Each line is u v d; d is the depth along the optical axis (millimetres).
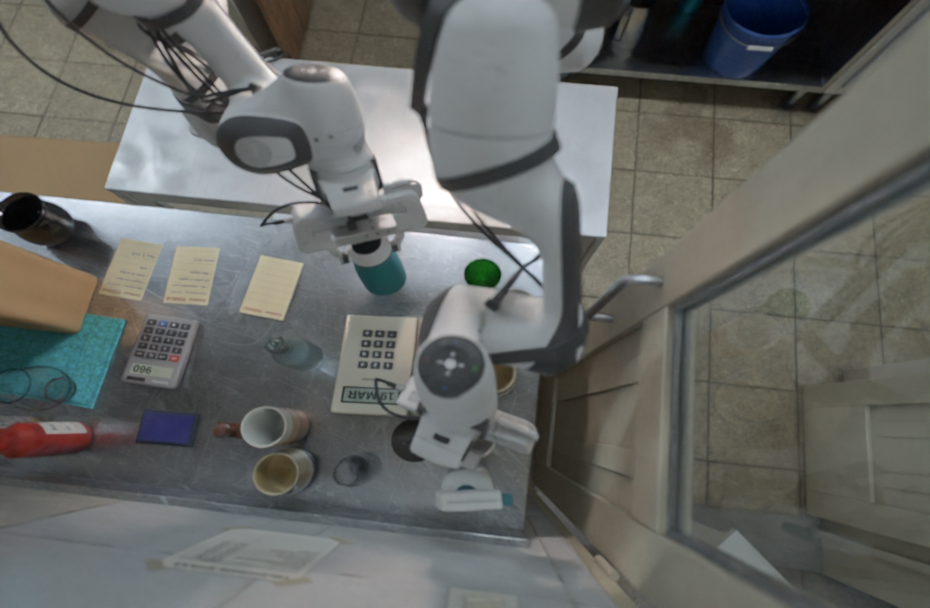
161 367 942
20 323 900
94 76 2193
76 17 750
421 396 539
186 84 651
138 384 952
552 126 449
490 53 385
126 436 927
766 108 2130
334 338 973
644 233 1988
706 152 2078
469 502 649
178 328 966
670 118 2121
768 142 2089
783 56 1995
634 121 2118
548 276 523
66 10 748
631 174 2055
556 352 557
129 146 1089
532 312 573
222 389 949
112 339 969
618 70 1984
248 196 1057
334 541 710
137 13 541
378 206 688
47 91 2175
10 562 499
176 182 1066
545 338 562
